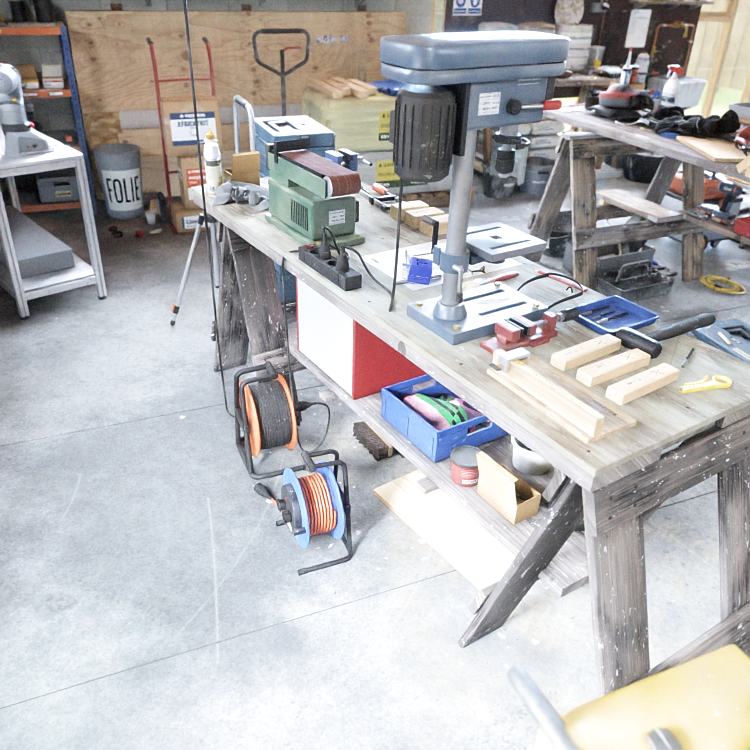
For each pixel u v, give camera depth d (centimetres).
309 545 238.0
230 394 315.7
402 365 259.9
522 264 227.8
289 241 238.6
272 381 268.5
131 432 289.1
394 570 229.7
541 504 209.6
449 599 220.2
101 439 284.4
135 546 235.1
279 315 287.6
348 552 234.5
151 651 200.7
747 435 168.1
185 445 282.9
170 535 239.9
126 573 225.0
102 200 541.5
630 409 157.0
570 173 415.7
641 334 178.9
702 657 115.4
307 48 481.7
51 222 496.6
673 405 159.0
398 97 153.4
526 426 151.9
